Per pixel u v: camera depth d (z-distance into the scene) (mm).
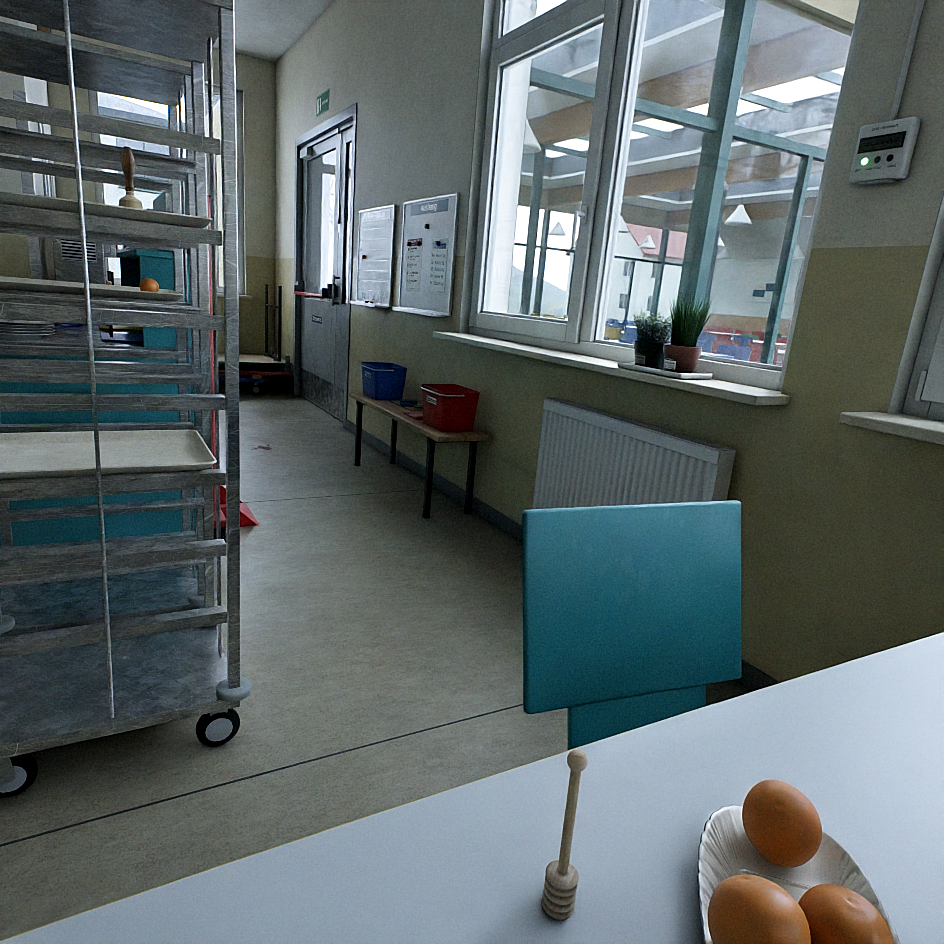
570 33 2762
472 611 2434
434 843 463
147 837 1362
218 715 1607
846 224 1746
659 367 2278
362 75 4616
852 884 443
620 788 531
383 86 4313
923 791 561
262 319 7125
